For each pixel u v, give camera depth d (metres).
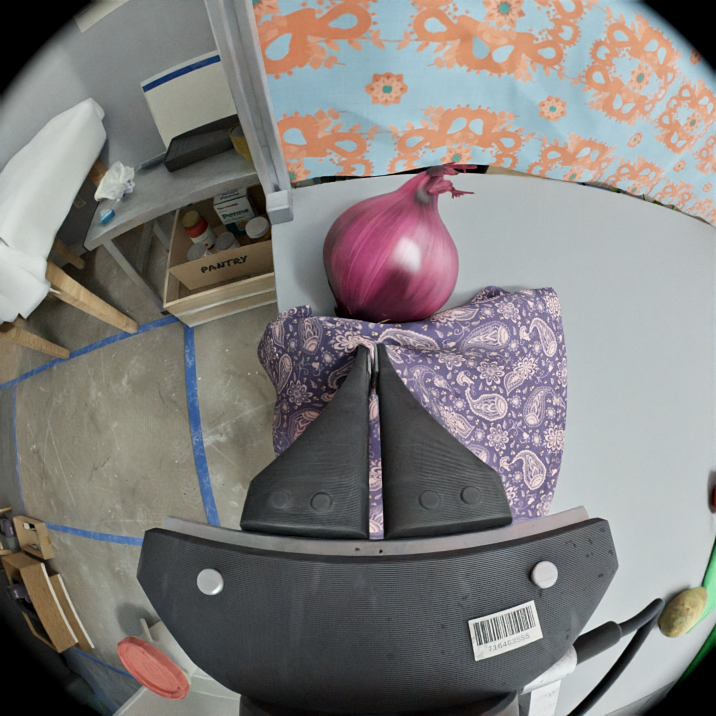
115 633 0.577
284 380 0.153
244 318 1.004
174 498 0.825
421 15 0.080
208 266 0.823
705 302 0.209
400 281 0.119
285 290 0.184
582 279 0.197
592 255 0.205
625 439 0.163
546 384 0.165
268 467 0.065
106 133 0.594
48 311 0.997
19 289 0.333
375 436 0.122
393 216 0.115
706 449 0.158
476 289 0.189
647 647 0.093
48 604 0.407
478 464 0.062
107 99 0.458
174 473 0.849
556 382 0.166
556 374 0.165
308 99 0.139
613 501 0.151
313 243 0.194
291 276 0.187
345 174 0.212
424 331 0.136
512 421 0.165
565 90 0.125
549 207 0.217
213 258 0.793
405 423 0.076
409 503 0.056
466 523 0.051
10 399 0.842
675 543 0.133
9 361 0.902
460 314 0.142
